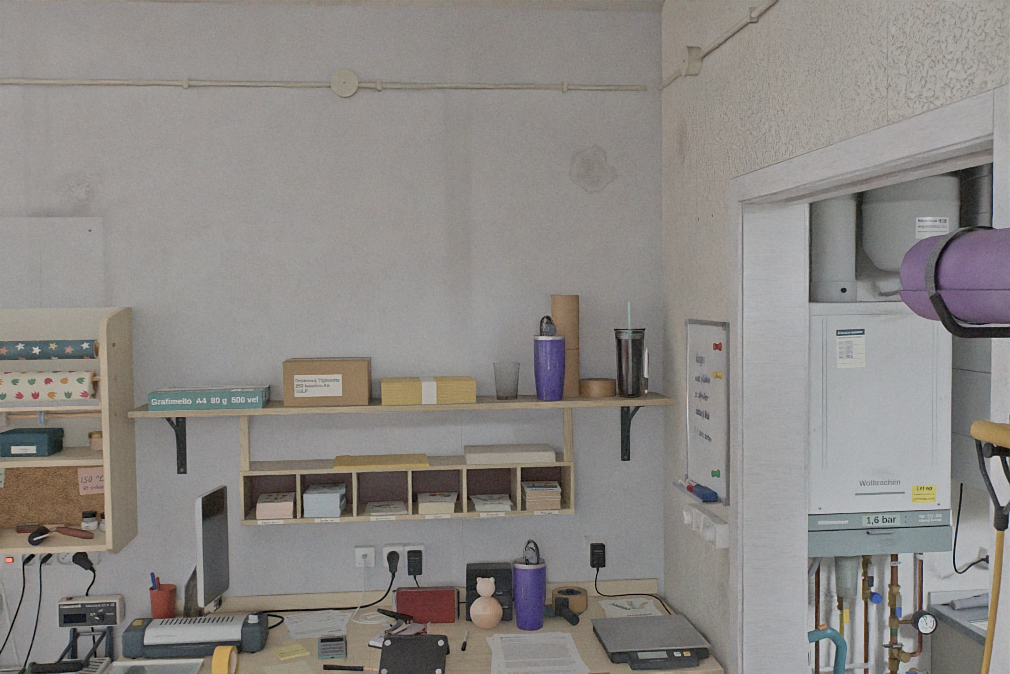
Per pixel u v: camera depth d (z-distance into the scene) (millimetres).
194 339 2913
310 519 2796
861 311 2850
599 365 3048
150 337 2899
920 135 1522
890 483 2882
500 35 2972
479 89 2972
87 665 2662
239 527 2950
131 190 2875
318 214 2936
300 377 2761
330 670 2474
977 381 2906
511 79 2981
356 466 2790
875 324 2856
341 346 2960
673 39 2897
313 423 2961
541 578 2745
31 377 2647
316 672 2462
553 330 2905
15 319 2842
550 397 2844
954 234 1235
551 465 2865
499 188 2991
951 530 2906
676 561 2954
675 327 2926
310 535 2974
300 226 2932
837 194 2131
